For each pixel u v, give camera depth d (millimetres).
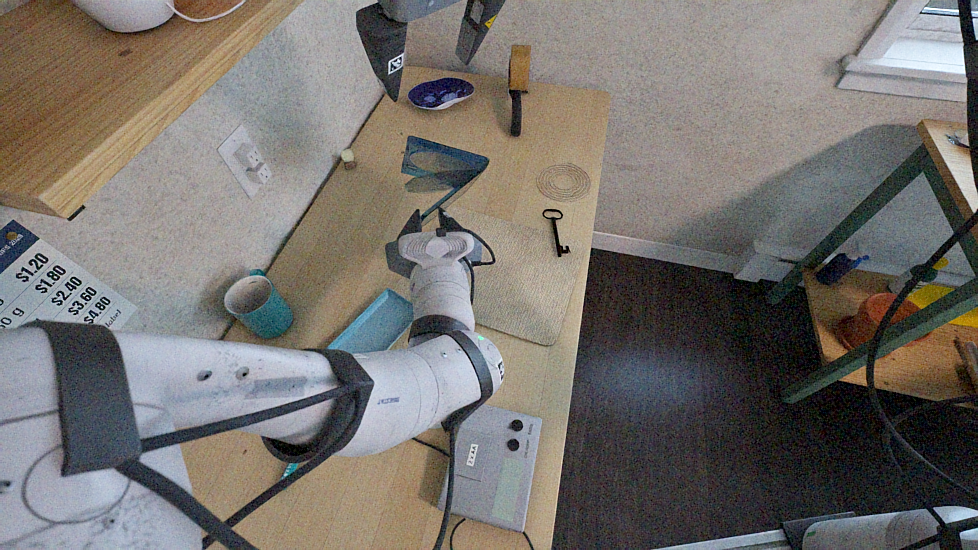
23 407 116
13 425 113
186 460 649
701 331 1610
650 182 1503
